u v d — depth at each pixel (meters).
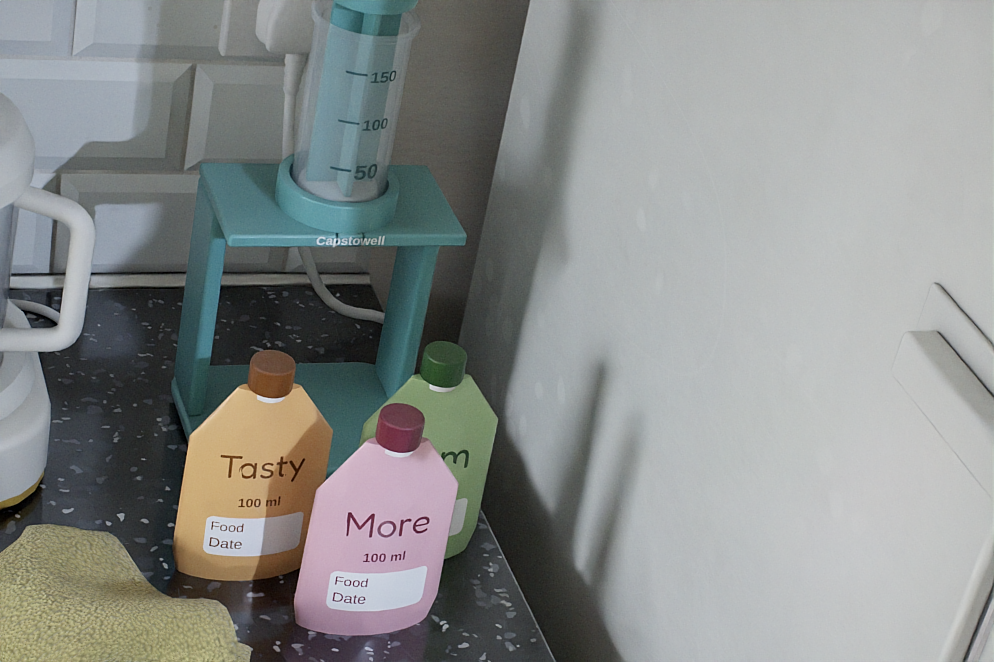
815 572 0.966
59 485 1.179
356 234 1.157
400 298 1.261
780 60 0.989
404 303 1.254
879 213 0.909
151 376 1.284
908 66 0.886
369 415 1.271
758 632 1.019
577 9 1.211
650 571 1.133
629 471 1.156
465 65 1.365
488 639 1.136
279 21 1.257
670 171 1.101
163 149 1.322
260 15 1.272
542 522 1.275
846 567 0.940
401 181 1.217
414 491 1.082
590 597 1.209
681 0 1.085
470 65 1.366
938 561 0.871
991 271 0.832
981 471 0.804
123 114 1.300
